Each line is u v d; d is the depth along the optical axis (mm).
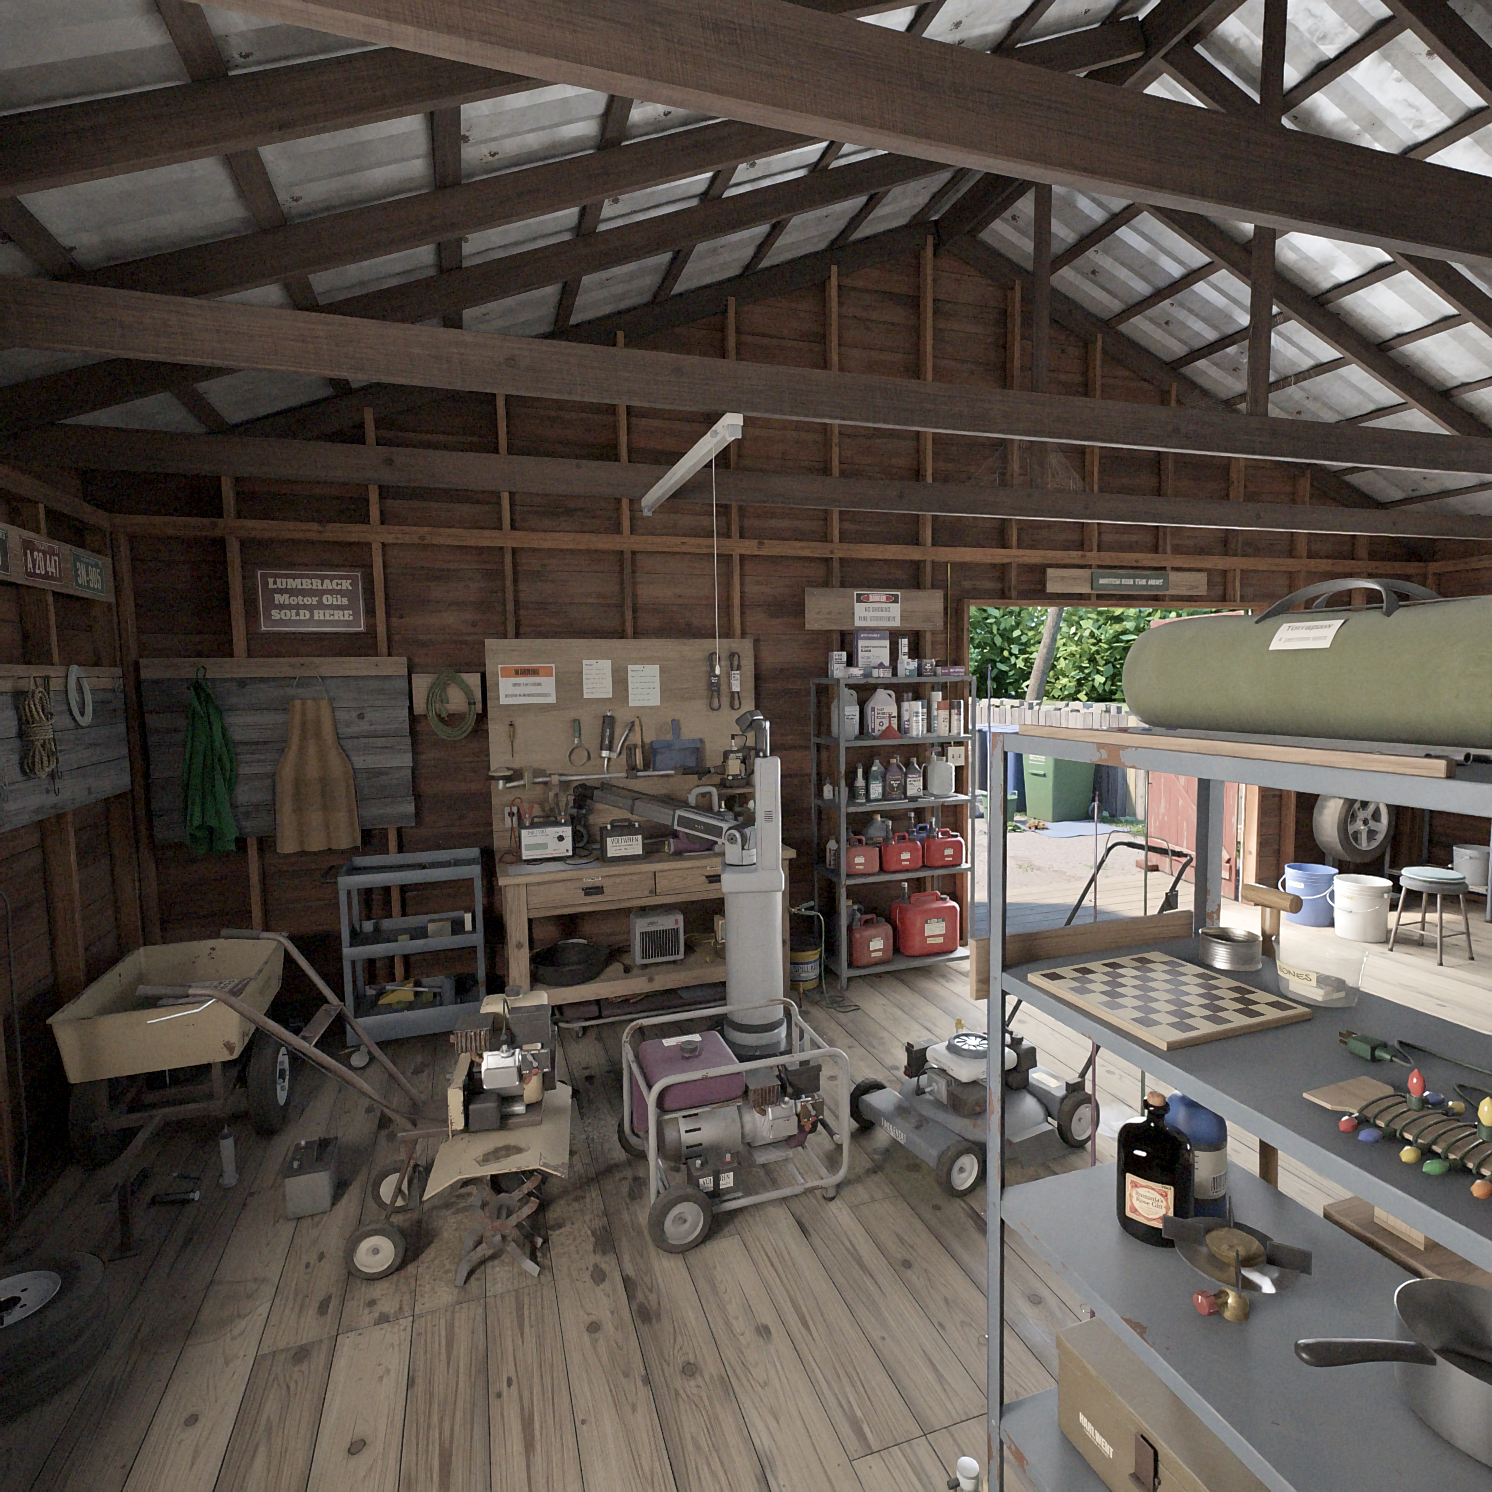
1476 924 5636
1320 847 6110
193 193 2263
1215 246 4329
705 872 4104
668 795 4608
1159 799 7165
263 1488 1857
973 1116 2989
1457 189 1528
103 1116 2881
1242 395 5545
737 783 4524
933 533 5129
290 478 3102
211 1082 3245
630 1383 2098
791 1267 2490
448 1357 2191
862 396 2496
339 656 4119
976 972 1361
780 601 4839
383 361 2077
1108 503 4287
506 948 4358
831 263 4701
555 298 3884
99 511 3605
